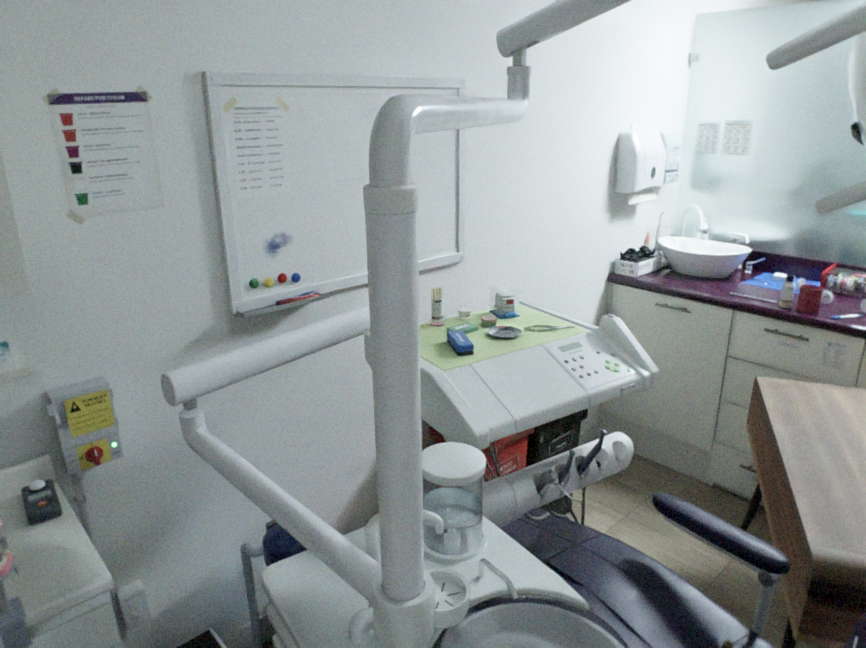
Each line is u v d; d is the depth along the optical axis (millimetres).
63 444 1477
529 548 1595
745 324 2627
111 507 1649
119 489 1653
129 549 1710
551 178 2592
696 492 2894
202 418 1355
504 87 2284
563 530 1665
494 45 2202
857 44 789
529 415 1372
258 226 1740
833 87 2692
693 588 1450
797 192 2897
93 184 1443
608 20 2610
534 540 1630
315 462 2089
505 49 1277
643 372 1557
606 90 2712
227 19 1562
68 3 1326
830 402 2082
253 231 1733
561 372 1507
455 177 2206
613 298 3087
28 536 1307
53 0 1306
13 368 1297
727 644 1278
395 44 1921
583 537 1622
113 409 1540
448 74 2091
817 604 1374
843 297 2651
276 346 1474
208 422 1787
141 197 1522
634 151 2810
